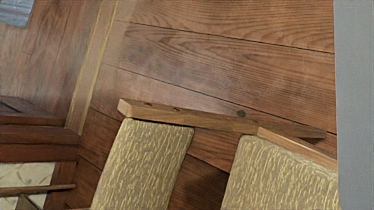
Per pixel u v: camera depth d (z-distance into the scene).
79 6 2.533
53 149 1.988
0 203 1.827
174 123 0.788
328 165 0.800
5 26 3.290
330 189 0.755
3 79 3.013
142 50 1.970
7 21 3.282
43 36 2.760
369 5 0.066
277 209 0.811
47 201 1.984
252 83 1.473
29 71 2.753
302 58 1.363
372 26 0.066
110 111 2.006
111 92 2.045
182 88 1.710
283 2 1.482
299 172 0.805
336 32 0.086
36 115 2.203
